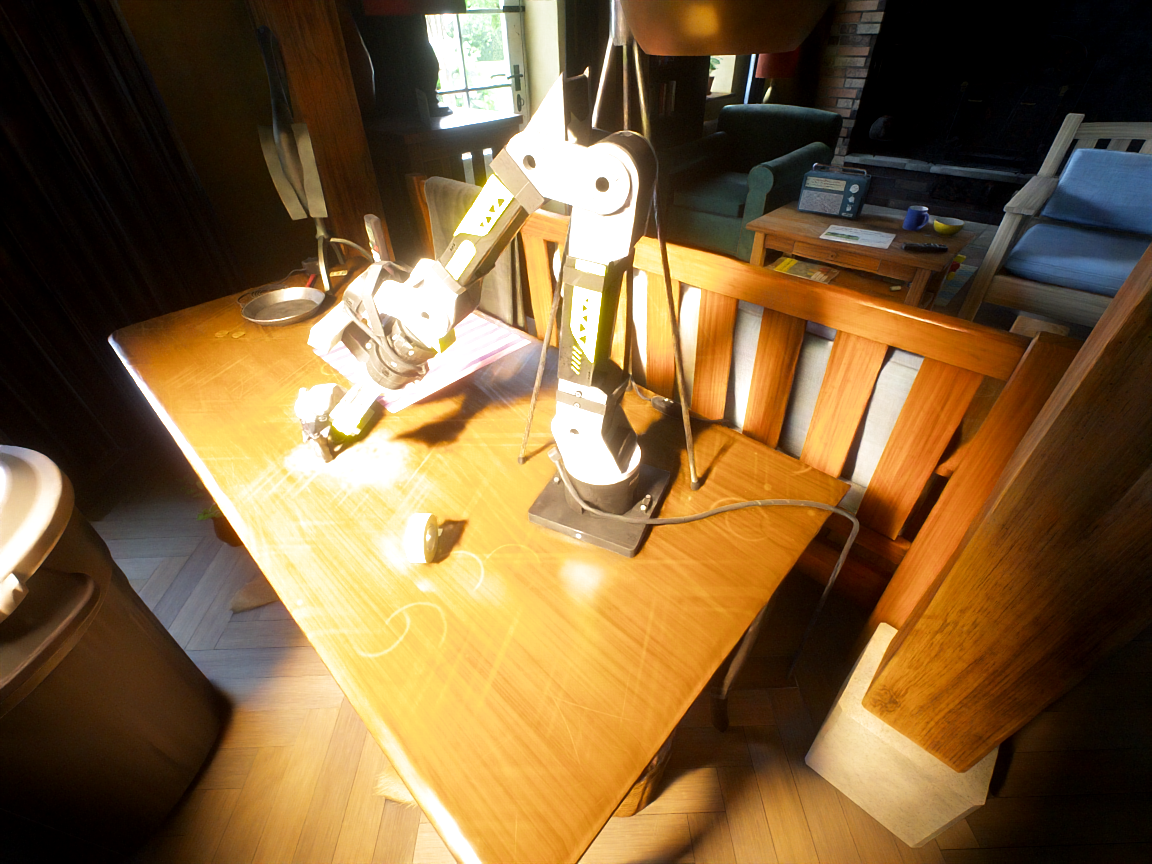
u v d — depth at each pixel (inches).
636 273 47.76
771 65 135.42
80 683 32.47
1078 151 91.89
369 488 27.58
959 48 157.18
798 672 49.06
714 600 21.71
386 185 73.84
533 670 19.58
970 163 150.60
